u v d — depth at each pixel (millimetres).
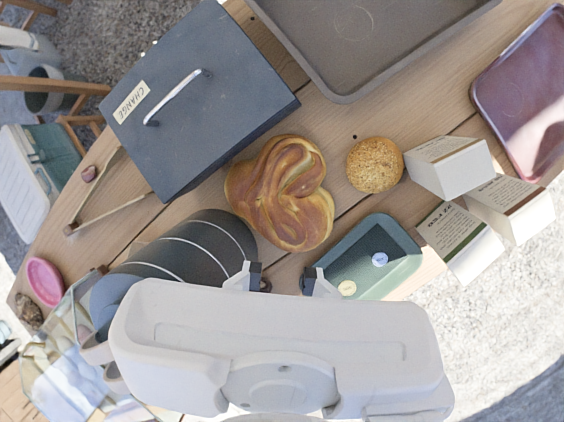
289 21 343
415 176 344
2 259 1788
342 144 380
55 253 513
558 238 1133
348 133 375
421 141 362
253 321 164
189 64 298
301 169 362
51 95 1033
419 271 408
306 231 367
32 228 832
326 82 355
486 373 1398
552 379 1354
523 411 1453
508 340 1322
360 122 369
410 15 316
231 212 427
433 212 374
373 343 157
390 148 344
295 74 364
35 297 570
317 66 354
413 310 181
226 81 298
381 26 327
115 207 457
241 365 129
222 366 131
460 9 300
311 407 145
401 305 185
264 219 375
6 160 782
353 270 417
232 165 409
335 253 411
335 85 358
